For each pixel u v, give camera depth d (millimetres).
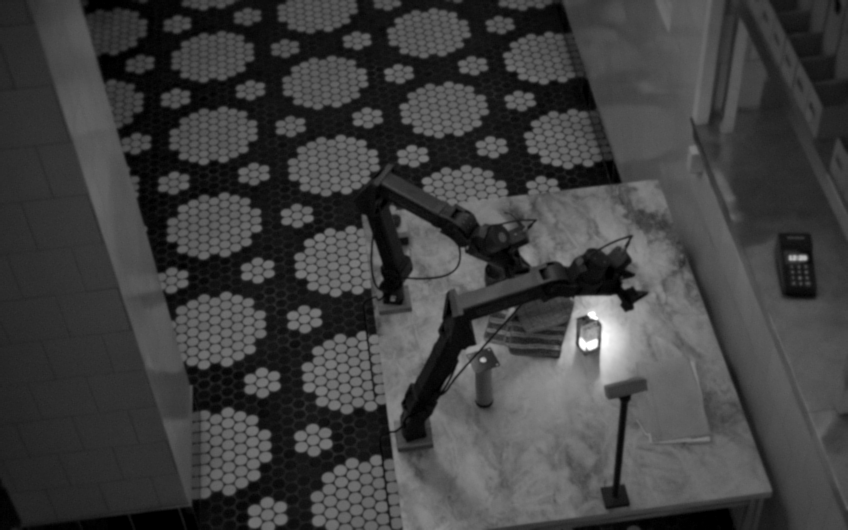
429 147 5274
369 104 5480
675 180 4067
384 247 3438
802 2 3058
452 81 5557
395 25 5850
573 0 5433
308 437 4316
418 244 3775
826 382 2976
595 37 5062
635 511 3136
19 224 3088
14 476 3779
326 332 4626
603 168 5137
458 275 3683
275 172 5218
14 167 2963
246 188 5162
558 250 3730
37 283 3233
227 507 4144
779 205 3374
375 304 3623
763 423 3434
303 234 4969
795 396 3072
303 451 4278
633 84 4496
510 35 5757
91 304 3307
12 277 3209
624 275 3140
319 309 4702
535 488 3184
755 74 3552
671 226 3773
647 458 3228
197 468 4183
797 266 3176
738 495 3142
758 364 3416
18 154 2938
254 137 5371
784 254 3199
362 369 4502
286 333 4632
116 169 3422
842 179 2711
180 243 4969
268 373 4511
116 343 3422
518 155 5215
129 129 5446
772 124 3591
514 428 3310
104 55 5806
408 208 3287
